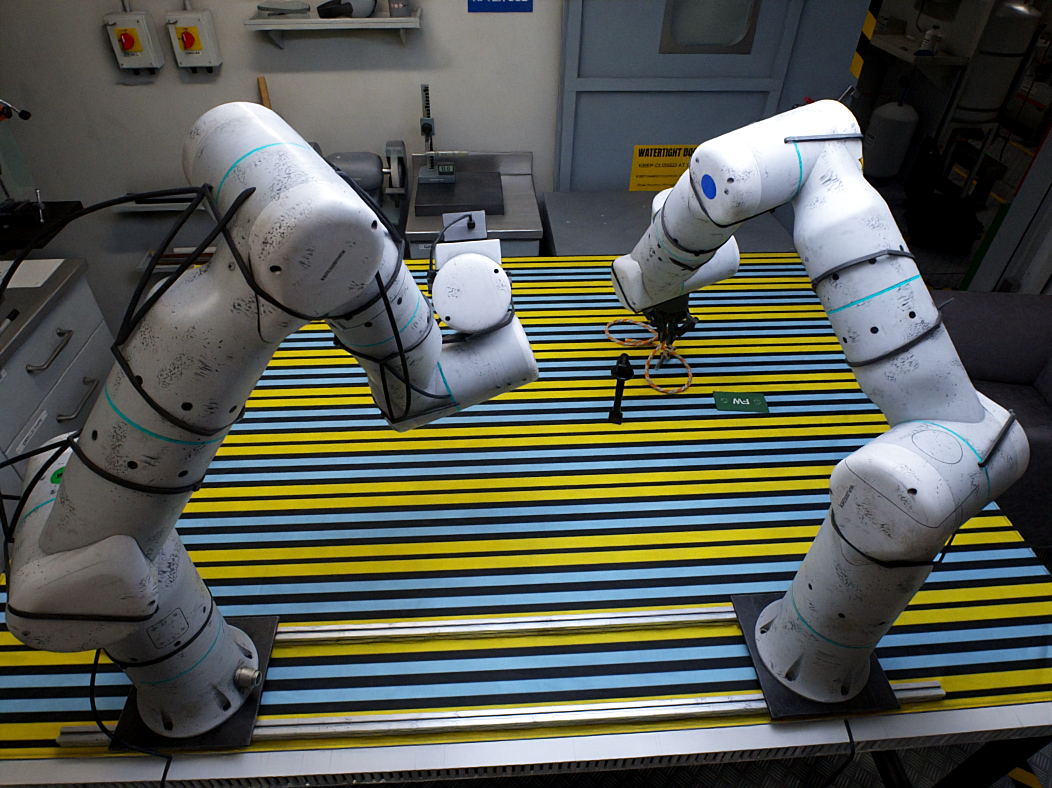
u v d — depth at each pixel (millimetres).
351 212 455
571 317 1615
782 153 705
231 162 476
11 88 2010
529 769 847
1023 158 4950
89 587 541
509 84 2101
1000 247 2670
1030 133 5414
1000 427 676
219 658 814
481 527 1118
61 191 2238
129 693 864
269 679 909
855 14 1971
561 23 1992
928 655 942
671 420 1330
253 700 861
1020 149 5104
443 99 2119
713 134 2195
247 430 1297
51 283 1708
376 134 2180
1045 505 1678
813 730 863
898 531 642
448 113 2149
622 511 1147
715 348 1521
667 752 842
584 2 1914
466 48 2023
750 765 1631
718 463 1238
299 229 437
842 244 692
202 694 807
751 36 1996
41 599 527
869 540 678
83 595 544
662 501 1166
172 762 825
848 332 715
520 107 2150
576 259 1840
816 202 719
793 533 1112
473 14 1962
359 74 2054
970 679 913
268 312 472
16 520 575
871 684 883
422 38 1997
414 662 932
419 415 822
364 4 1812
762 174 703
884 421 1332
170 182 2243
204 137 500
